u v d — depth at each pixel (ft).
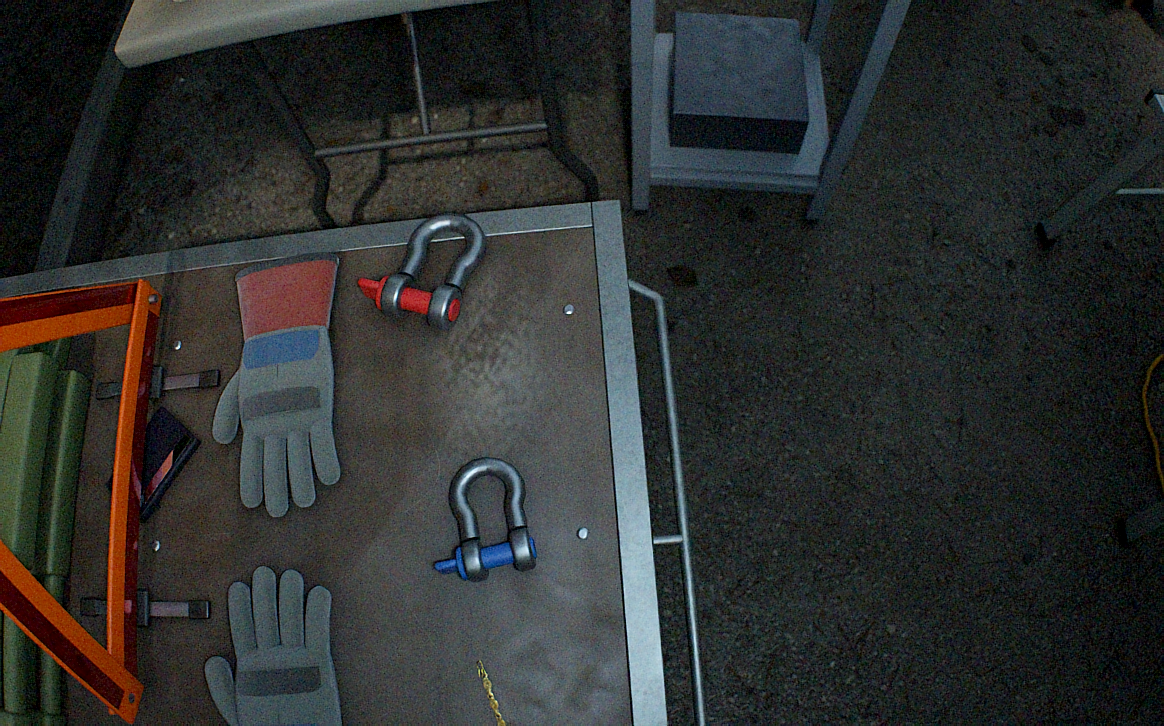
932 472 3.960
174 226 4.940
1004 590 3.660
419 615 1.915
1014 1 5.400
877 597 3.715
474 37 5.444
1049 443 3.966
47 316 1.708
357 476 2.078
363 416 2.149
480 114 5.115
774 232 4.620
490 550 1.897
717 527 3.929
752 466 4.049
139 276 2.398
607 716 1.787
